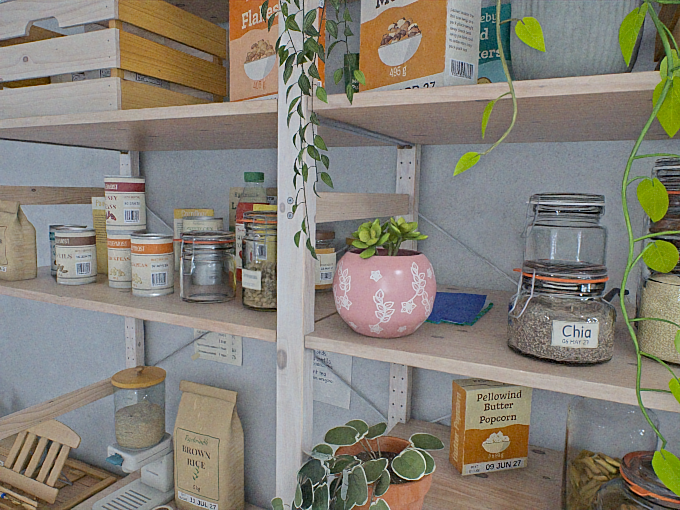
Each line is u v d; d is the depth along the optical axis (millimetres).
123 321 1604
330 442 754
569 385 559
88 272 1046
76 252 1026
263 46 831
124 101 882
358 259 680
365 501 645
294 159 681
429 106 618
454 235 1115
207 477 1324
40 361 1814
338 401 1283
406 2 709
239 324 754
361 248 686
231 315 806
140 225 1014
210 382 1469
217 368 1452
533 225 736
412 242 1109
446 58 659
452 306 846
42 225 1734
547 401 1063
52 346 1775
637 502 620
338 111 671
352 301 674
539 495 888
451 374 1149
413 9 699
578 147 990
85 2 879
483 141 1009
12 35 973
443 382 1159
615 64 544
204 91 1067
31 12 943
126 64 881
